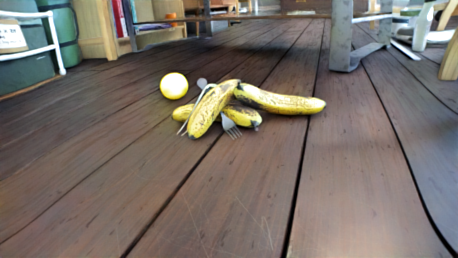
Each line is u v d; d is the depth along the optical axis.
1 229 0.268
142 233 0.260
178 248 0.237
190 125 0.411
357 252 0.214
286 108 0.471
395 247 0.211
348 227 0.242
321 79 0.701
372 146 0.371
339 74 0.736
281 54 1.076
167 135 0.457
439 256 0.201
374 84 0.631
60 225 0.268
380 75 0.702
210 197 0.298
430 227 0.225
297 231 0.244
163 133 0.466
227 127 0.453
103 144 0.444
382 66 0.795
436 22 2.362
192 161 0.371
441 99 0.515
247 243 0.237
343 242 0.227
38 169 0.380
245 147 0.397
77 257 0.228
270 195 0.293
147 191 0.317
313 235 0.238
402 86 0.607
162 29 1.775
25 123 0.578
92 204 0.301
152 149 0.414
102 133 0.486
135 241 0.250
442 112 0.455
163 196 0.306
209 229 0.255
